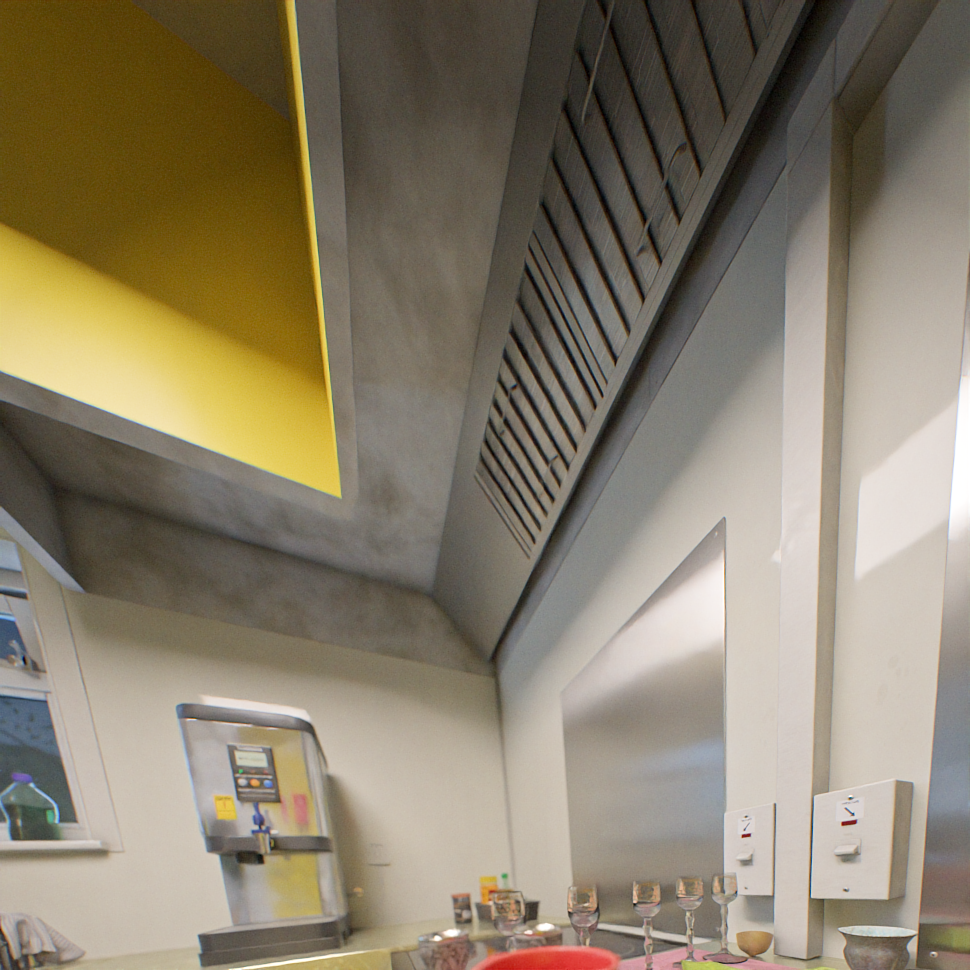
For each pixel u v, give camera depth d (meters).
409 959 0.784
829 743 0.499
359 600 1.323
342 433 0.702
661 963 0.561
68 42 0.592
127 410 0.658
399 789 1.448
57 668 1.003
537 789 1.366
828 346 0.420
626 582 0.812
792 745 0.501
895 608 0.425
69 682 1.015
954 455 0.368
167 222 0.660
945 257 0.361
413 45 0.493
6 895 1.001
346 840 1.377
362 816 1.395
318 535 1.159
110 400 0.647
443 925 1.305
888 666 0.437
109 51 0.612
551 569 1.077
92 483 0.974
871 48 0.363
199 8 0.628
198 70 0.661
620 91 0.489
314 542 1.181
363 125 0.542
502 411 0.847
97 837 1.068
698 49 0.444
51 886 1.038
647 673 0.782
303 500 0.817
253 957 0.853
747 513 0.561
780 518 0.521
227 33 0.647
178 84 0.651
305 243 0.751
